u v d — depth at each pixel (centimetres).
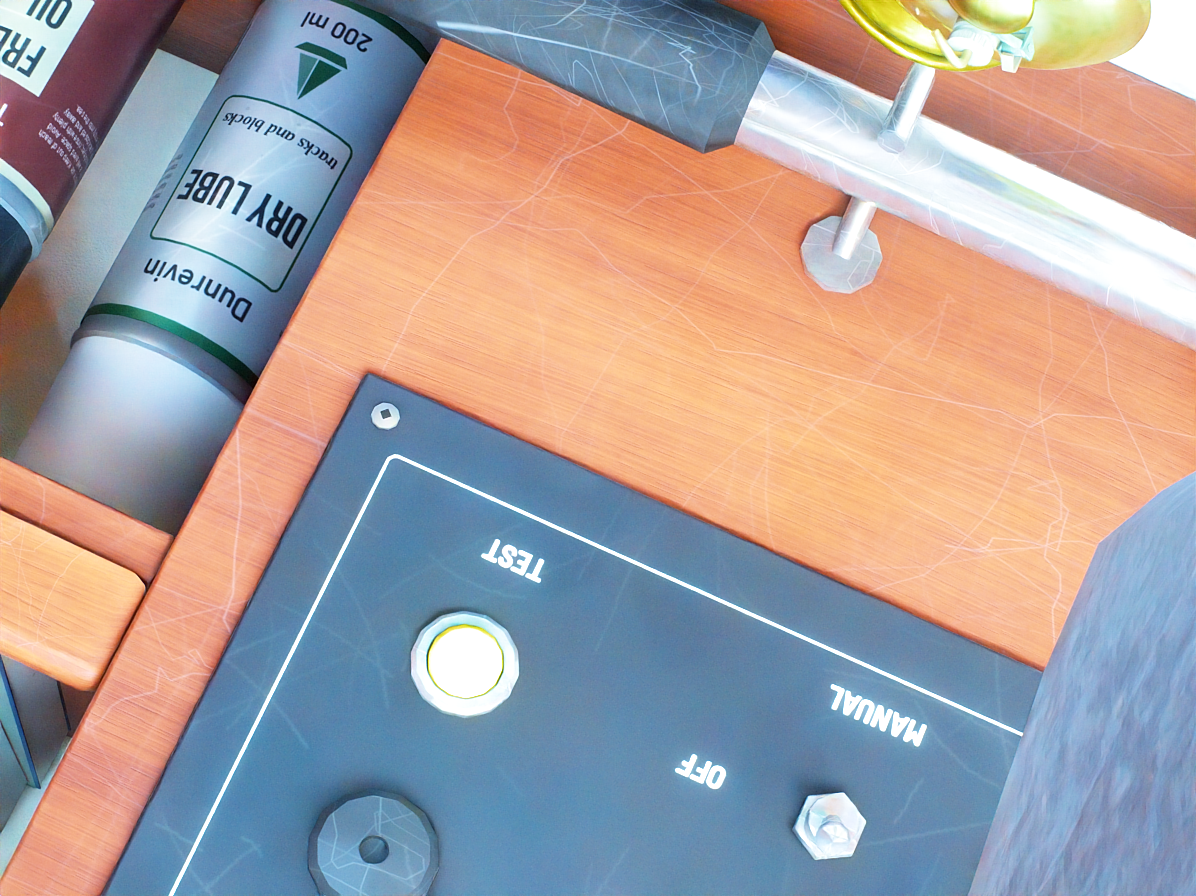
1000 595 60.8
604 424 61.2
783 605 59.9
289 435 60.4
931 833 58.5
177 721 58.0
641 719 58.7
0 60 69.2
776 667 59.4
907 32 53.9
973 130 64.7
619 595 59.6
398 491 59.9
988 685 59.7
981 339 62.8
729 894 57.6
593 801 58.0
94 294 80.2
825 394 62.0
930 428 62.0
